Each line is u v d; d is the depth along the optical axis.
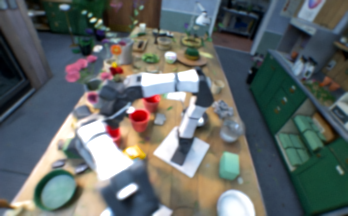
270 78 2.388
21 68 1.884
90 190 0.638
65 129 0.837
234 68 3.693
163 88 0.530
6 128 1.718
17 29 1.775
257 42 4.307
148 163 0.775
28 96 2.108
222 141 0.936
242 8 7.258
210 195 0.698
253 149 2.043
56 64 2.857
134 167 0.276
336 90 1.773
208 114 1.087
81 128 0.375
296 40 2.322
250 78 3.158
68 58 3.064
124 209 0.255
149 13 4.054
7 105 1.795
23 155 1.527
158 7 3.863
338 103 1.305
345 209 1.093
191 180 0.741
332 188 1.231
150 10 3.999
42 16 3.970
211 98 0.549
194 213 0.634
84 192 0.628
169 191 0.690
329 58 1.905
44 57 2.300
